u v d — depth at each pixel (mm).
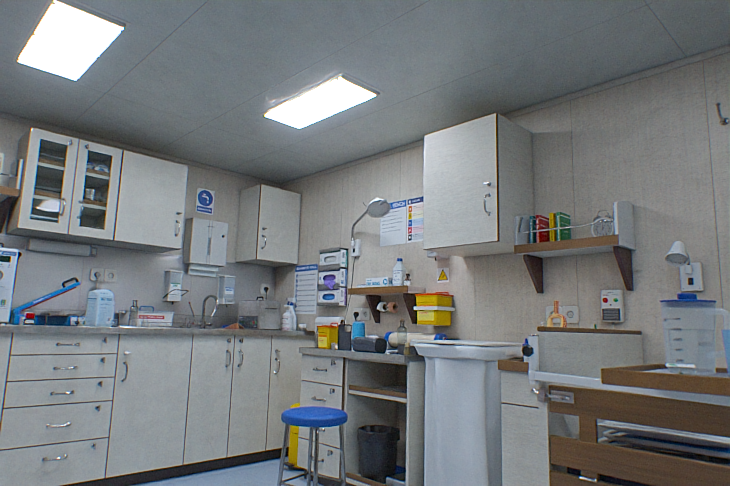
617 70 2458
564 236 2530
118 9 2087
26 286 3166
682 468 1355
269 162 3997
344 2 2002
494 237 2503
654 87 2412
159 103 2974
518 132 2733
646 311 2313
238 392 3457
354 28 2174
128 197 3335
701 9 1983
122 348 2967
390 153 3621
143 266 3674
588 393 1552
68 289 3209
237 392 3452
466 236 2623
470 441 2378
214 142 3590
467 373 2452
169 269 3796
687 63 2317
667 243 2287
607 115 2554
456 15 2064
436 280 3191
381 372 3203
